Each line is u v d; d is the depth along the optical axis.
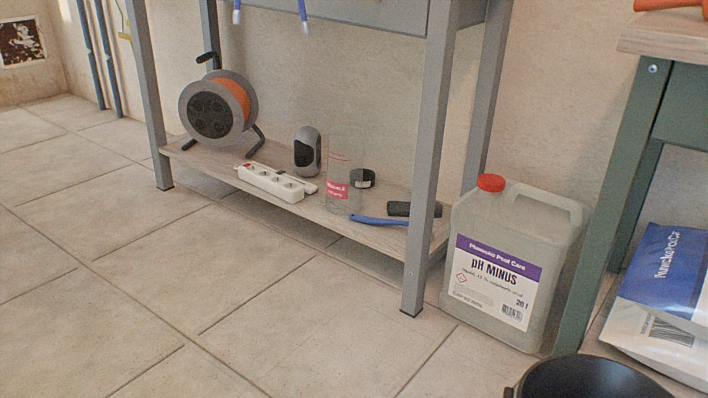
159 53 2.279
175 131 2.436
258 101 2.009
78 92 2.870
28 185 1.991
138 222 1.791
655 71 0.811
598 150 1.311
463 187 1.504
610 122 1.269
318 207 1.564
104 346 1.298
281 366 1.259
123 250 1.648
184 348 1.301
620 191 0.912
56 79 2.868
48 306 1.416
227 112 1.749
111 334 1.334
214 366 1.253
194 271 1.567
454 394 1.203
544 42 1.291
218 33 1.946
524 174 1.456
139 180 2.053
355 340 1.341
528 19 1.293
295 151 1.687
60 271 1.548
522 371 1.269
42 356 1.264
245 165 1.691
